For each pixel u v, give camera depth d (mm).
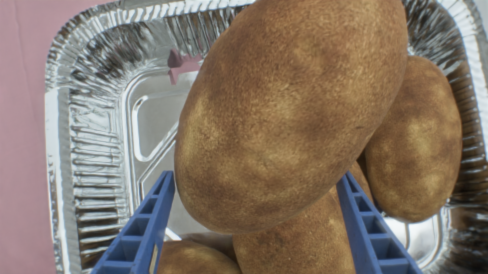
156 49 342
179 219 345
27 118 373
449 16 291
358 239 129
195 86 152
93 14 307
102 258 116
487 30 353
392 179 287
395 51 112
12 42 386
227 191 136
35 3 391
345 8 109
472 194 288
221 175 134
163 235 146
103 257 116
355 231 133
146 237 126
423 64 295
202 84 144
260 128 121
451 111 279
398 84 120
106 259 116
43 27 386
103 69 336
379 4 110
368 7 109
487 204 271
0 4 395
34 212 359
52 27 385
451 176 275
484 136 273
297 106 115
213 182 137
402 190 283
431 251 328
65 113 298
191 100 152
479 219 282
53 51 302
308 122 116
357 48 108
